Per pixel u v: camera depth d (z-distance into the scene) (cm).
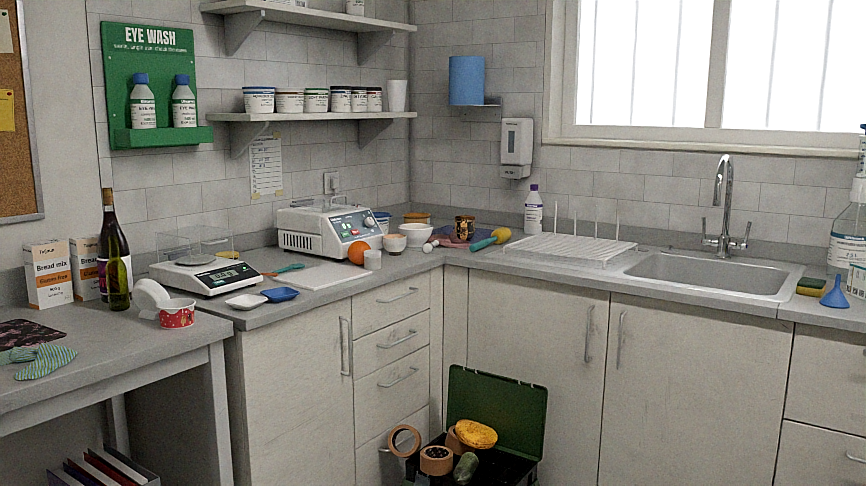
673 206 237.1
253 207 231.0
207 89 209.4
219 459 160.5
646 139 251.2
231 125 217.4
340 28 249.7
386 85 282.6
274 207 239.1
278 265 209.5
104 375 129.7
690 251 230.7
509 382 206.5
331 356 185.7
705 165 228.3
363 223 224.2
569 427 209.9
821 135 216.6
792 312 164.3
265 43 226.2
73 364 127.8
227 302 163.0
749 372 174.8
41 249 160.4
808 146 219.5
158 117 195.0
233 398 164.1
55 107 171.8
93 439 192.0
